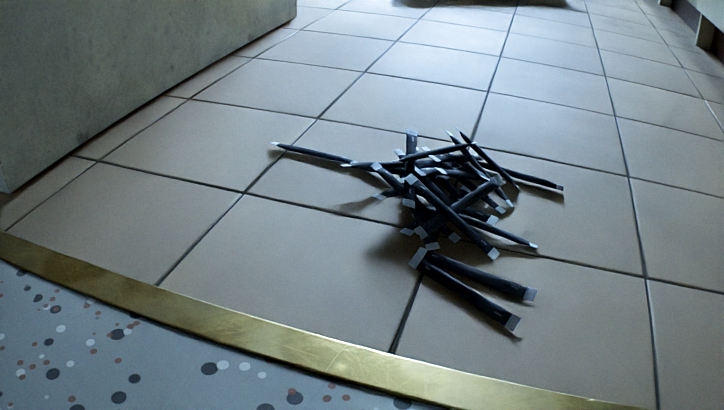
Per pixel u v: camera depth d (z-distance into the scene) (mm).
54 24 554
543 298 453
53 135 596
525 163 657
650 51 1168
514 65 980
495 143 699
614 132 752
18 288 432
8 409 324
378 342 409
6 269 451
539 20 1312
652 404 353
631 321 428
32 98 550
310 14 1238
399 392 366
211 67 912
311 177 610
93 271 456
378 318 430
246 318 420
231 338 402
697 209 583
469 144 588
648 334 415
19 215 526
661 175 649
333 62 945
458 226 507
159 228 519
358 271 478
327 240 514
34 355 371
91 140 675
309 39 1063
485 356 398
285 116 746
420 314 435
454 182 614
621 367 386
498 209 561
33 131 563
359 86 850
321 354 393
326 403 359
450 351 402
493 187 538
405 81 878
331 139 691
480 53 1032
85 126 647
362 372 380
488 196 570
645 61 1089
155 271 466
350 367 384
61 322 404
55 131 598
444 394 365
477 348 405
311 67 919
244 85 842
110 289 438
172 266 474
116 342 392
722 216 571
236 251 495
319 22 1176
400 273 478
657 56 1137
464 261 494
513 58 1017
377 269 481
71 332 396
